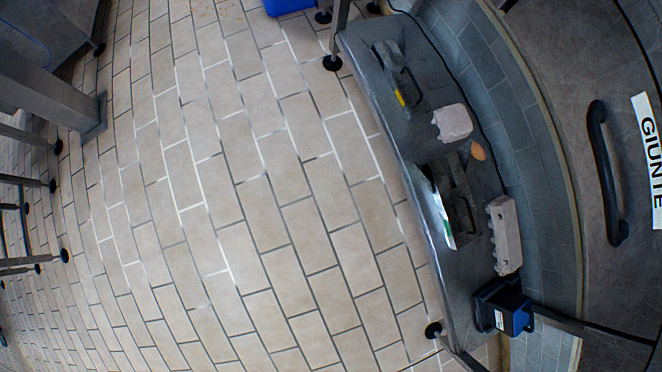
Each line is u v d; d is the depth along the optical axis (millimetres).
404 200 856
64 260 788
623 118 74
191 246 830
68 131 885
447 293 595
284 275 822
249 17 949
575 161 142
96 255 814
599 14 59
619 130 82
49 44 612
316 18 936
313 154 873
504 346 741
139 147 874
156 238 831
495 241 582
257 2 962
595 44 78
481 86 611
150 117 890
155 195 851
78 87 917
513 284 522
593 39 77
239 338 788
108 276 804
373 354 783
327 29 941
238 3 962
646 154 55
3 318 684
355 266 827
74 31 672
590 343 105
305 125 886
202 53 926
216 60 920
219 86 905
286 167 867
